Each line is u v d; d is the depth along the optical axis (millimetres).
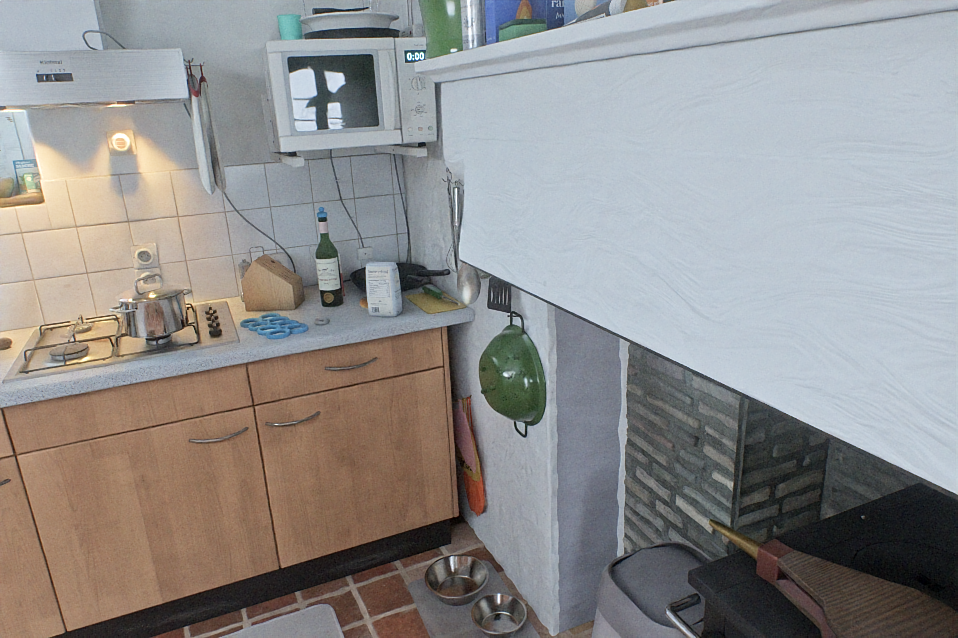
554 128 1126
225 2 2164
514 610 2059
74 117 2083
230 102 2246
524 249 1250
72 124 2086
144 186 2202
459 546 2407
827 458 1600
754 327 760
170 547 1957
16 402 1666
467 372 2272
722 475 1530
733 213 778
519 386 1747
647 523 1854
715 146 798
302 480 2068
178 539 1960
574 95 1057
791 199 702
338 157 2428
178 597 2007
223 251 2353
